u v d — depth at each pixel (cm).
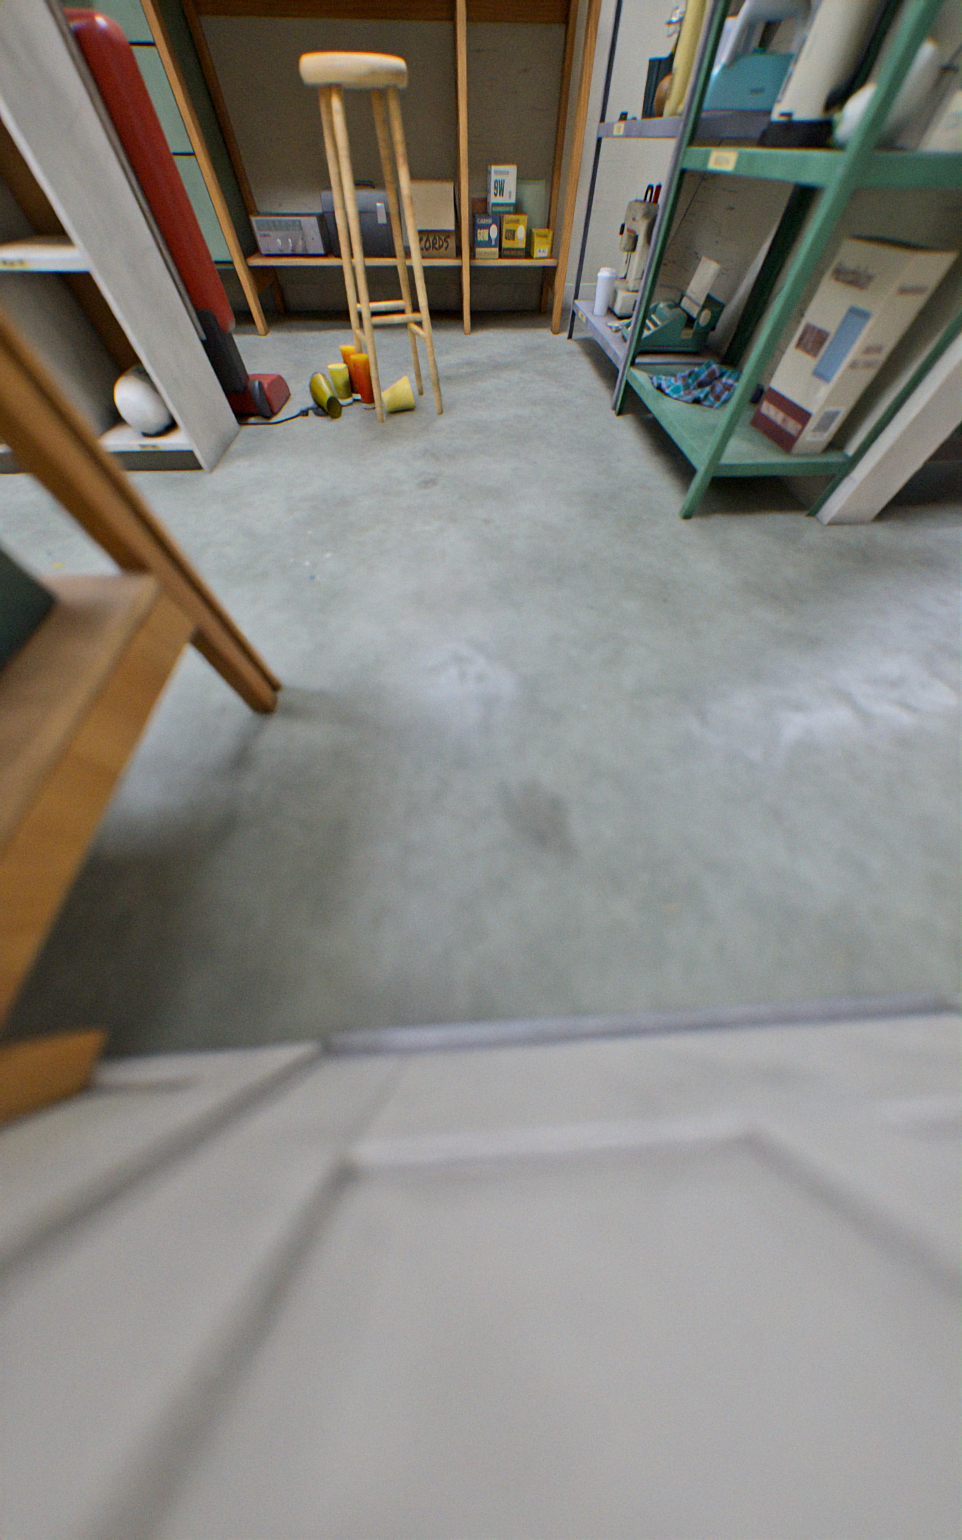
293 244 176.9
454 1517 7.4
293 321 207.9
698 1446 8.2
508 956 47.2
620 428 133.9
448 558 91.8
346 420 136.0
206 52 153.6
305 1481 8.1
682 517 101.4
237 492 108.1
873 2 71.3
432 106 169.3
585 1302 11.7
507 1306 11.7
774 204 112.3
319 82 84.6
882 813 57.7
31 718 31.2
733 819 57.0
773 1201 16.4
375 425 133.8
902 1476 7.6
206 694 69.0
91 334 106.9
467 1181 19.1
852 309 76.3
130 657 38.6
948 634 78.8
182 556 46.6
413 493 108.5
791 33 104.3
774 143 83.7
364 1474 8.1
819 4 73.1
